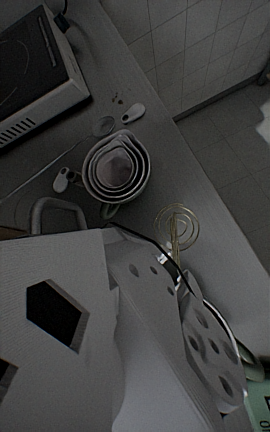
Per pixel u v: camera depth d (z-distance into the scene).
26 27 0.374
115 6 0.508
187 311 0.051
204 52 0.779
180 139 0.268
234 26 0.719
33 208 0.160
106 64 0.361
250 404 0.158
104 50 0.374
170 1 0.550
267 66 1.007
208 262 0.213
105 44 0.379
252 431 0.165
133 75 0.331
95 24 0.409
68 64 0.310
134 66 0.337
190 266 0.217
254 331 0.184
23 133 0.351
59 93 0.302
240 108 1.119
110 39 0.379
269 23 0.773
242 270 0.201
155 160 0.270
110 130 0.297
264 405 0.155
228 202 0.988
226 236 0.215
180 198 0.243
